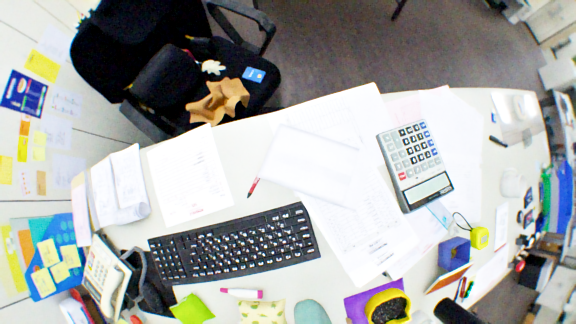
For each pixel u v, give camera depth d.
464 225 0.440
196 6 0.617
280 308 0.389
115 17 0.329
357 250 0.376
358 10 1.299
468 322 0.267
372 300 0.408
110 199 0.423
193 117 0.704
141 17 0.404
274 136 0.451
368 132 0.458
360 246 0.377
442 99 0.463
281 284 0.430
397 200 0.446
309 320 0.348
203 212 0.442
